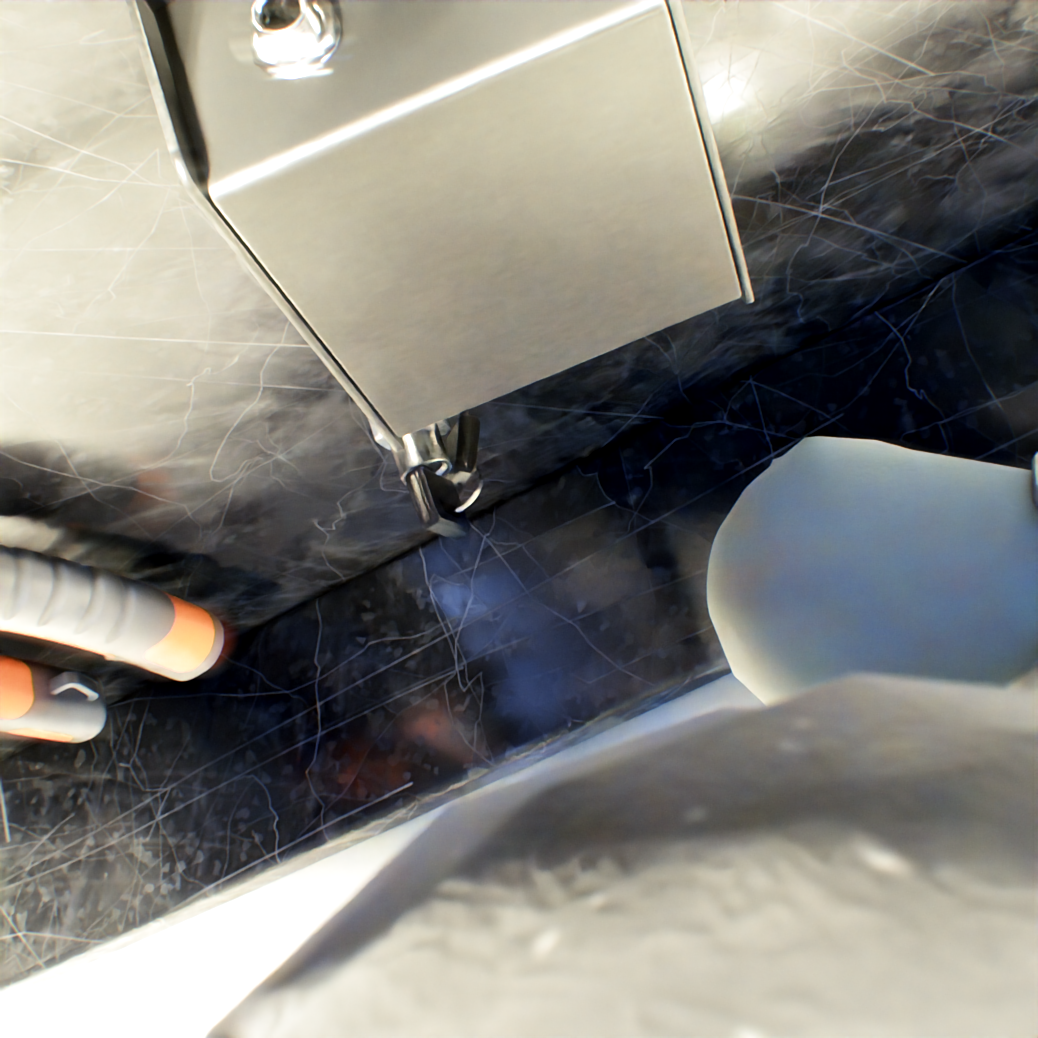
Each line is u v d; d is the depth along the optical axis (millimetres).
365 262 287
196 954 528
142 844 523
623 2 252
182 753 524
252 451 426
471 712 487
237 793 513
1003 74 380
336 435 432
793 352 472
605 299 324
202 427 407
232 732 518
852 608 126
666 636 468
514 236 295
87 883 528
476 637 492
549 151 275
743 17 332
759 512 133
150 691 534
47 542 433
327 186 265
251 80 263
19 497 408
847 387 463
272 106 260
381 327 307
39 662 497
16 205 312
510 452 473
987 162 414
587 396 458
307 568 499
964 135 399
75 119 297
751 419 472
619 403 468
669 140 283
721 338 453
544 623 484
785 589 129
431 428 408
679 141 285
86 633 423
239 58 265
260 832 506
